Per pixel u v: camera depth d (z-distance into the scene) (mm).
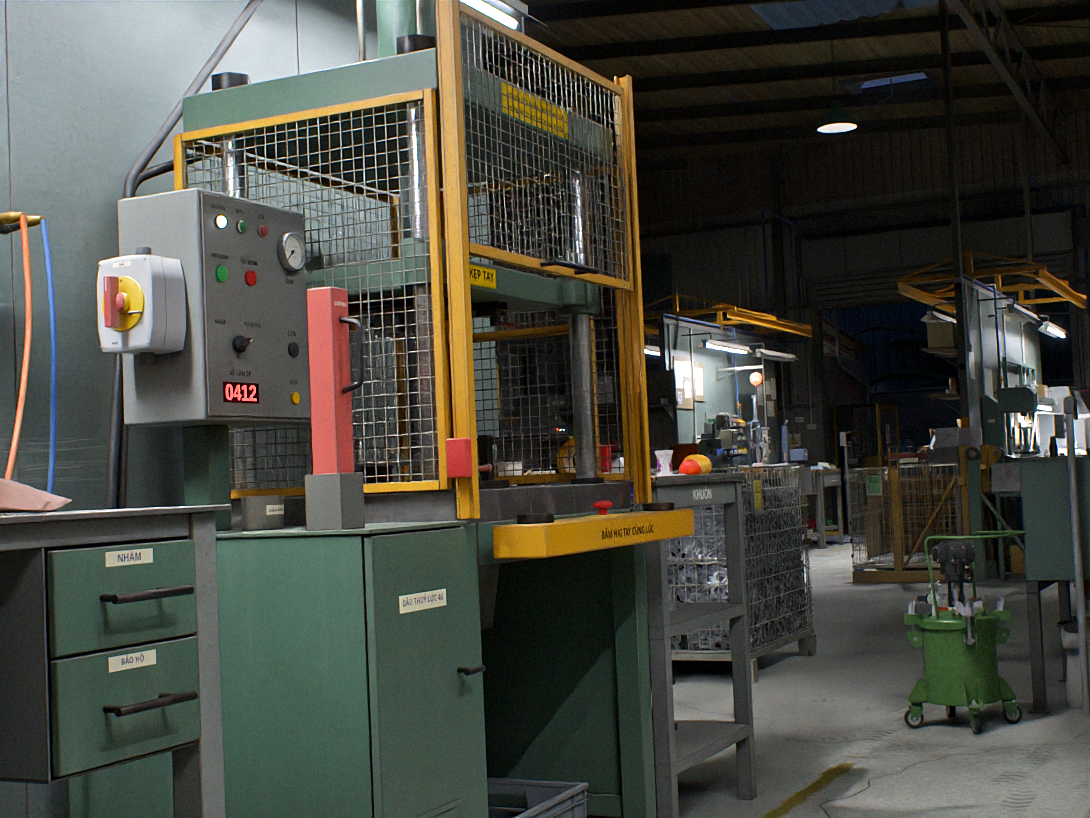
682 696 5842
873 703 5461
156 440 3040
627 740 3363
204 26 3260
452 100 2706
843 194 19250
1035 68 15768
